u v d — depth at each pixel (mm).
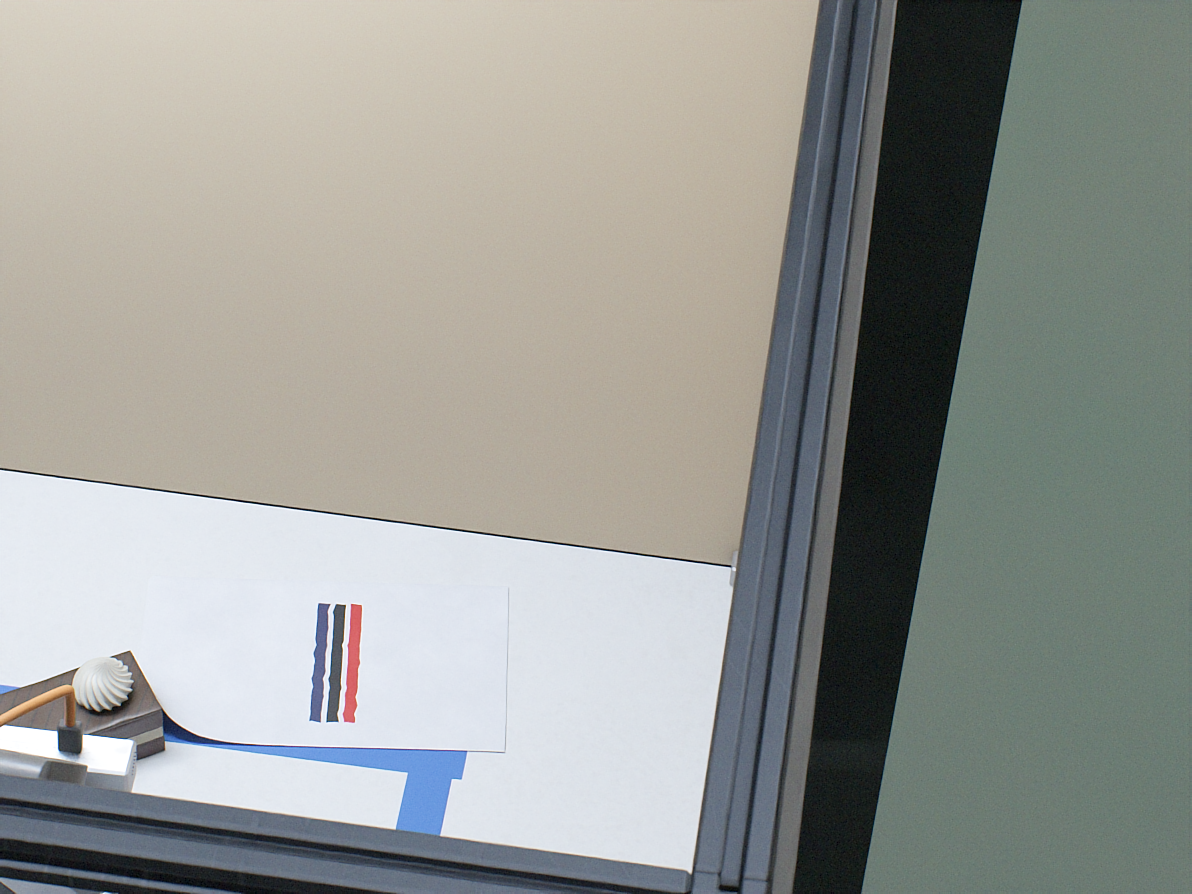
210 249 1897
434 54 1765
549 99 1777
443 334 1921
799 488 884
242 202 1866
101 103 1825
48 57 1806
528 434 1974
